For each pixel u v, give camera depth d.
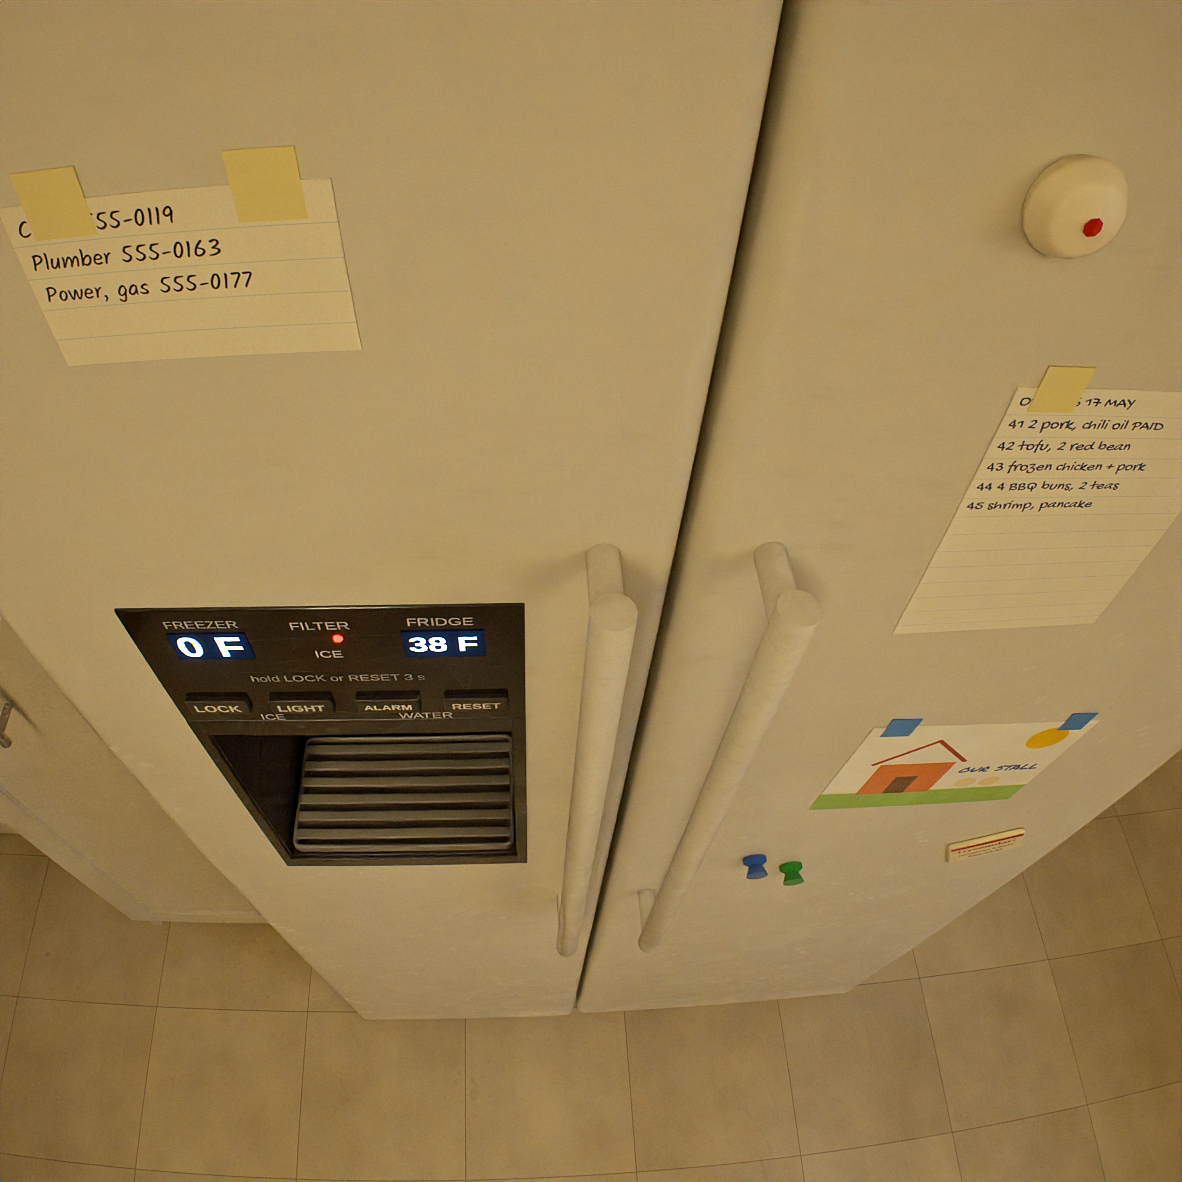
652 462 0.373
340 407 0.338
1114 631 0.512
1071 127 0.252
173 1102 1.386
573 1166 1.371
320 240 0.277
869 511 0.407
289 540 0.400
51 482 0.358
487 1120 1.413
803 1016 1.548
